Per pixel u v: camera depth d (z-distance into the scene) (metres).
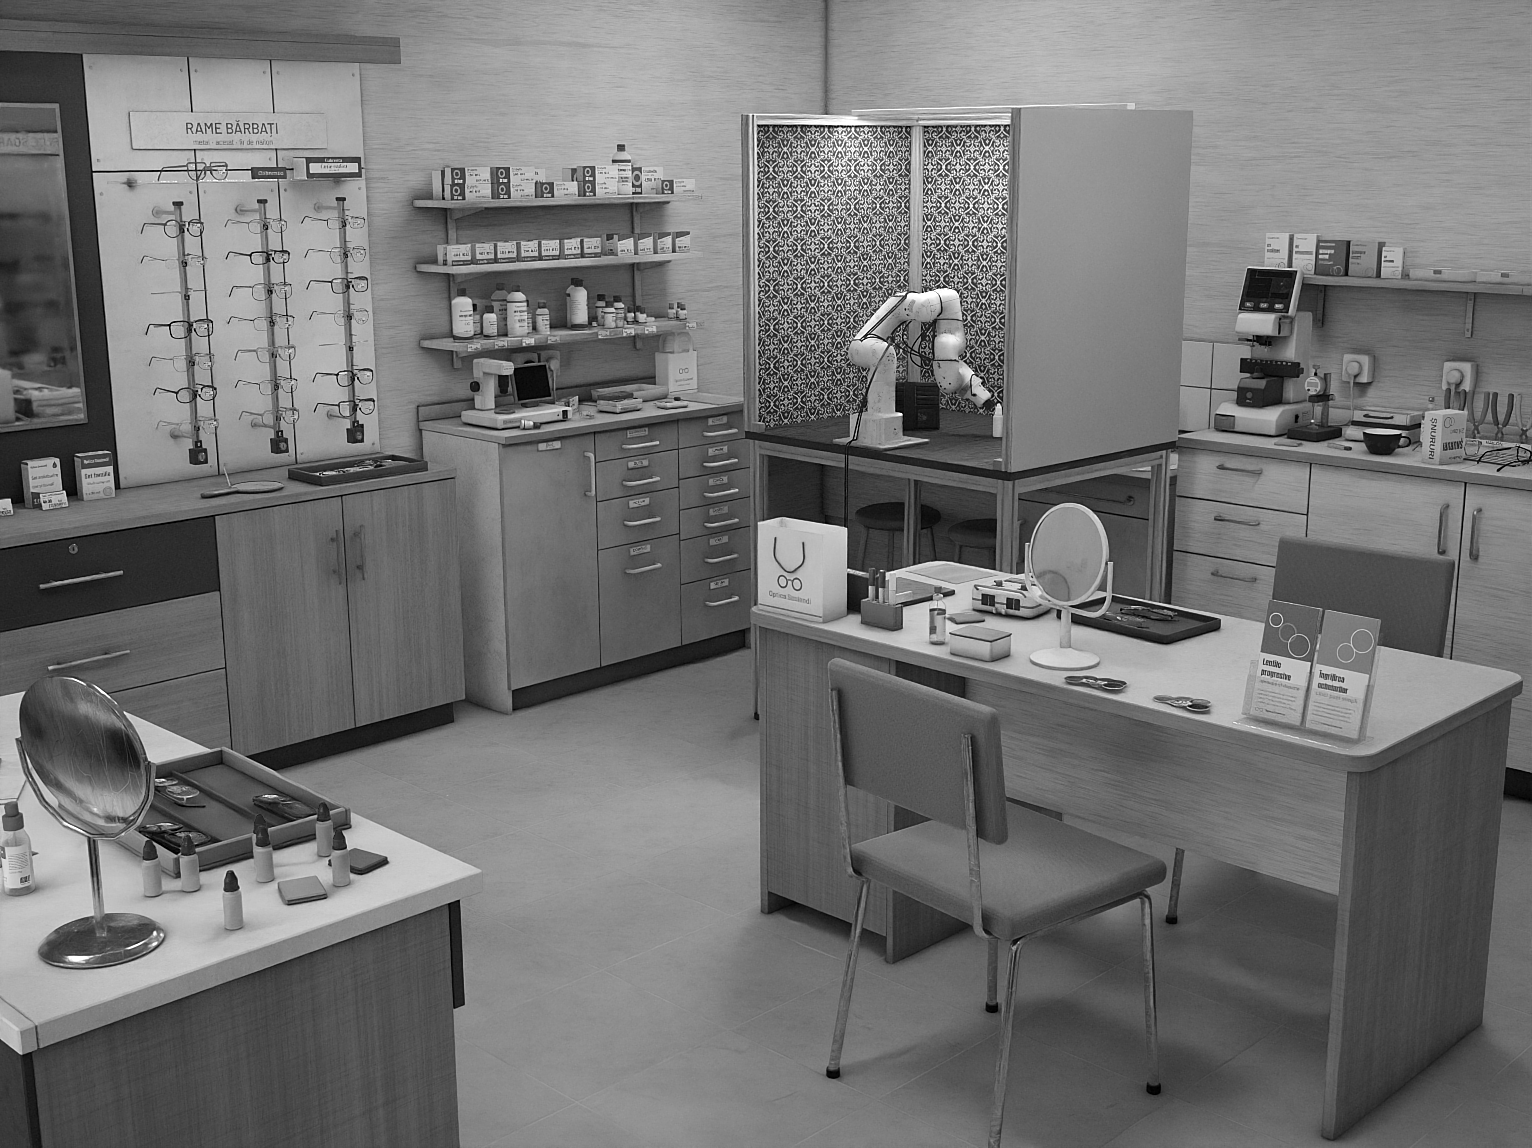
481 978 3.938
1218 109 5.807
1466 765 3.444
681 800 5.006
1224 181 5.834
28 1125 1.944
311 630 5.198
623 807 4.955
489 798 5.029
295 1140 2.195
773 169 5.426
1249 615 5.419
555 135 6.067
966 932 4.156
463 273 5.810
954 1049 3.618
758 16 6.642
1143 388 5.138
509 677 5.732
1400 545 5.045
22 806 2.543
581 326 6.071
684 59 6.420
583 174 5.949
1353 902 3.179
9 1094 1.967
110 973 2.025
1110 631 3.891
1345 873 3.170
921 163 5.826
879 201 5.762
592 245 6.032
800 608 4.003
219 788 2.592
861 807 3.981
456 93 5.763
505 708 5.771
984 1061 3.570
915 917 4.030
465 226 5.866
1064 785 3.875
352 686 5.335
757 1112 3.385
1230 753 3.571
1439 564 4.084
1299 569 4.298
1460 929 3.550
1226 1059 3.573
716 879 4.465
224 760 2.694
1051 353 4.821
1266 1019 3.735
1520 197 5.186
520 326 5.864
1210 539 5.470
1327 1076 3.263
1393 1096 3.431
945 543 6.909
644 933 4.160
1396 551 4.154
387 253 5.673
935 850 3.399
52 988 1.990
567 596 5.842
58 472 4.907
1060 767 3.874
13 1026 1.906
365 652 5.342
